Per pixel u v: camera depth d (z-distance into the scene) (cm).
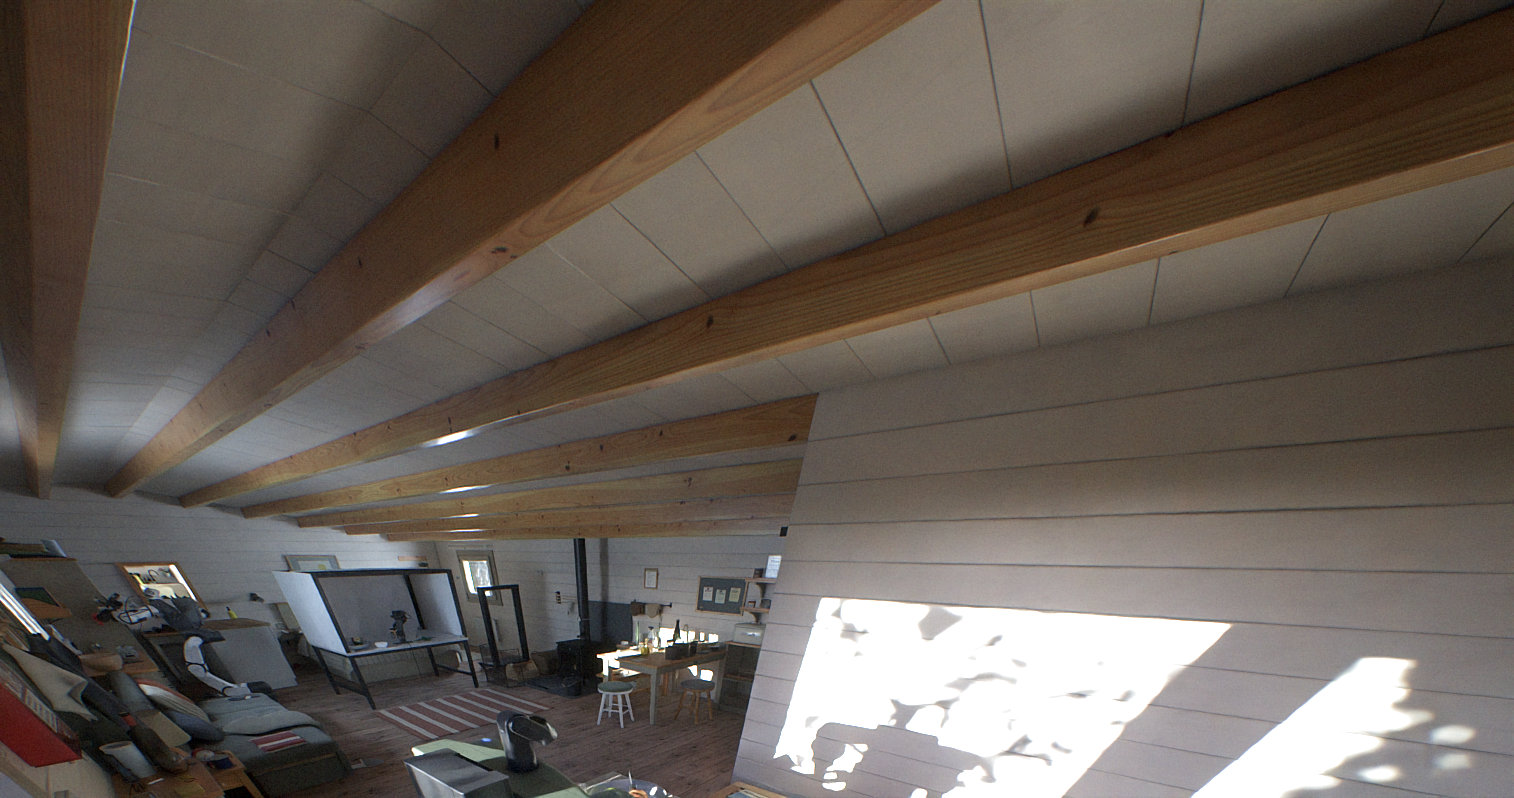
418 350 138.8
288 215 91.3
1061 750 147.8
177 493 481.1
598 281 101.5
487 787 78.1
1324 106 54.9
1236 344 92.8
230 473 350.3
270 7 54.5
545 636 651.5
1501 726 96.1
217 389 176.2
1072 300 93.1
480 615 732.3
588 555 520.2
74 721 167.0
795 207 78.5
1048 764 152.2
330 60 61.4
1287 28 50.7
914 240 80.3
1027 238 72.9
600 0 53.6
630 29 53.3
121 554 502.5
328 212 89.7
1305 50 52.4
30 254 75.3
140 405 212.2
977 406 120.1
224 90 64.2
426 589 513.7
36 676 130.3
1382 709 104.5
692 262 93.2
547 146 64.7
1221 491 103.1
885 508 144.1
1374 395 86.7
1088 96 58.7
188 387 186.6
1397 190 56.8
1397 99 52.4
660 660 411.0
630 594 510.5
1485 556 87.9
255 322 132.4
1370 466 90.6
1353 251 76.4
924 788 184.1
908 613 155.3
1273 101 56.5
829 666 182.7
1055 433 114.1
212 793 162.7
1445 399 82.9
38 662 130.0
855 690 181.0
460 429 174.9
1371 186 56.1
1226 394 96.4
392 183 81.8
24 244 74.6
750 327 101.5
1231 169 60.2
